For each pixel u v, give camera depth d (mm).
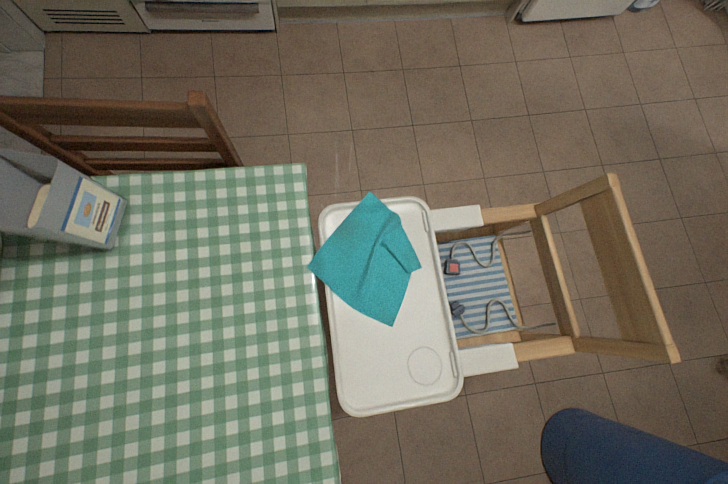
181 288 712
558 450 1338
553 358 1530
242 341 701
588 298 1615
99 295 693
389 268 771
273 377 692
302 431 676
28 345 661
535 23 1954
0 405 636
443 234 1010
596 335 1576
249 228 756
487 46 1885
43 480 618
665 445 1083
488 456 1407
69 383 654
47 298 682
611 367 1550
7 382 644
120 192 743
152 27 1611
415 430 1396
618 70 1940
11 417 633
